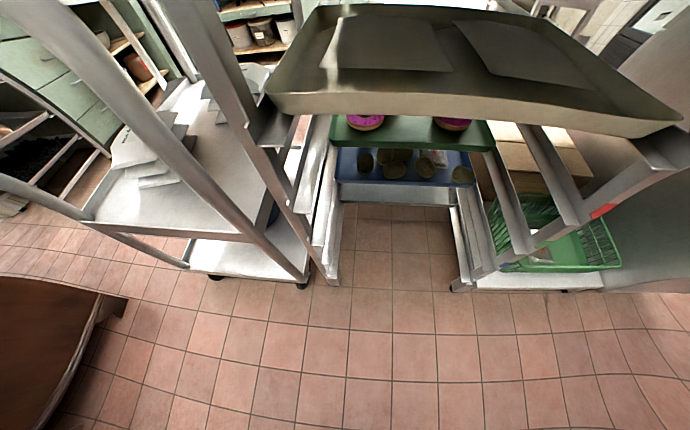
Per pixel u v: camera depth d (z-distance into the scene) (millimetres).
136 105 139
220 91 153
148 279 852
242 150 459
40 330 511
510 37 223
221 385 654
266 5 1414
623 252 521
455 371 646
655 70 441
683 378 561
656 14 1420
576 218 274
